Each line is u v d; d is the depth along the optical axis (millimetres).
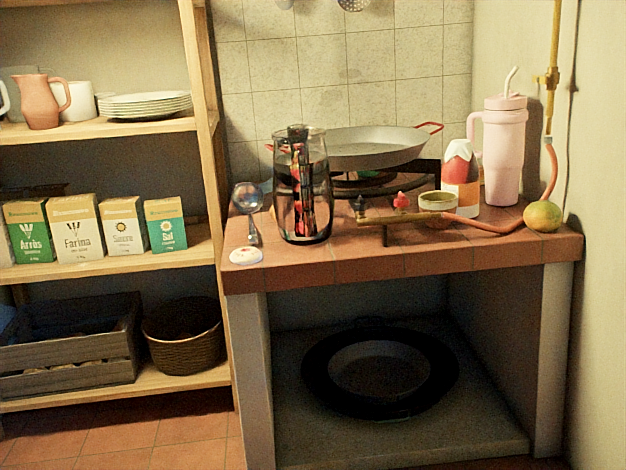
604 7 1168
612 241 1212
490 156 1490
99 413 1845
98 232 1640
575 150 1320
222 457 1615
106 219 1644
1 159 1880
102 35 1789
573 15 1281
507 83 1439
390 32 1849
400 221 1303
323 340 1960
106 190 1938
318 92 1888
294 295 2117
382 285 2135
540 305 1396
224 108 1879
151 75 1836
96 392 1736
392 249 1305
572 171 1342
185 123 1497
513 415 1624
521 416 1584
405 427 1606
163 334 1947
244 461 1594
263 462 1464
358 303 2149
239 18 1798
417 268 1299
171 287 2066
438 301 2175
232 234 1475
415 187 1490
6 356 1685
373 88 1899
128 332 1742
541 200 1352
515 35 1570
